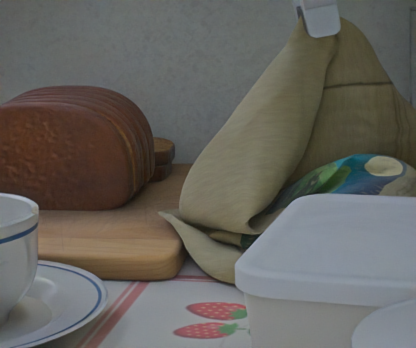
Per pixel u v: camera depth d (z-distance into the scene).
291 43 0.512
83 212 0.587
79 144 0.577
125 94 0.753
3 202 0.449
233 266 0.476
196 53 0.733
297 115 0.502
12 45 0.761
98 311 0.412
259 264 0.351
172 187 0.650
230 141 0.503
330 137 0.532
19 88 0.770
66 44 0.752
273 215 0.496
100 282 0.453
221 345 0.408
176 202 0.607
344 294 0.326
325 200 0.447
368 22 0.701
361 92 0.523
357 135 0.531
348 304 0.329
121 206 0.600
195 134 0.750
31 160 0.586
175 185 0.656
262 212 0.515
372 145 0.534
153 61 0.741
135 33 0.739
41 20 0.751
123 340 0.416
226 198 0.490
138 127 0.612
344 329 0.333
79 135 0.576
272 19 0.714
